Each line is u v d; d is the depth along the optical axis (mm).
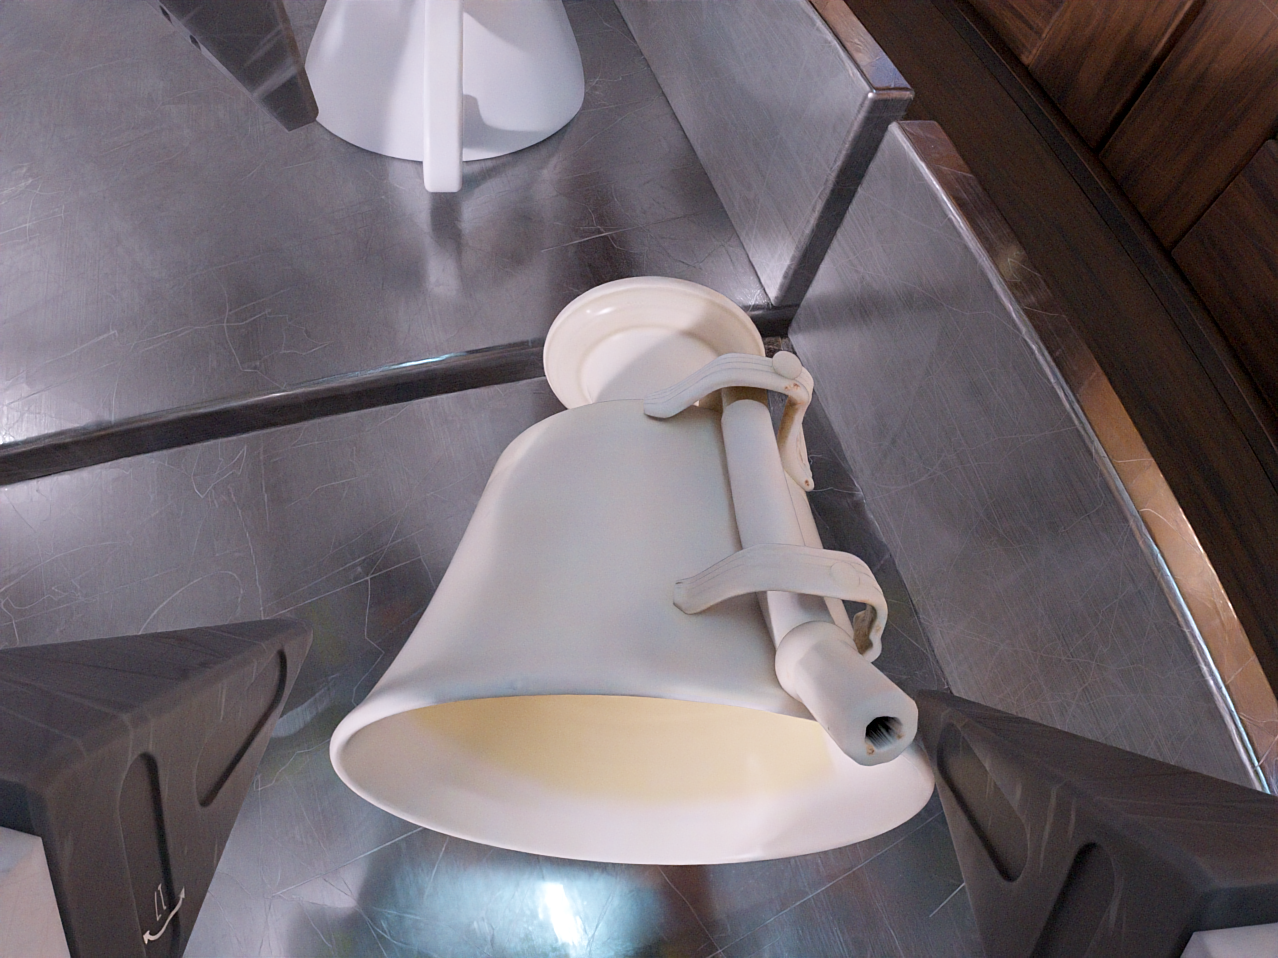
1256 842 58
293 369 270
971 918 224
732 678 93
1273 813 65
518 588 109
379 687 108
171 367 263
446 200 315
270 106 84
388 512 253
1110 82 284
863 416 274
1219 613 167
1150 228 294
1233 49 231
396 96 303
